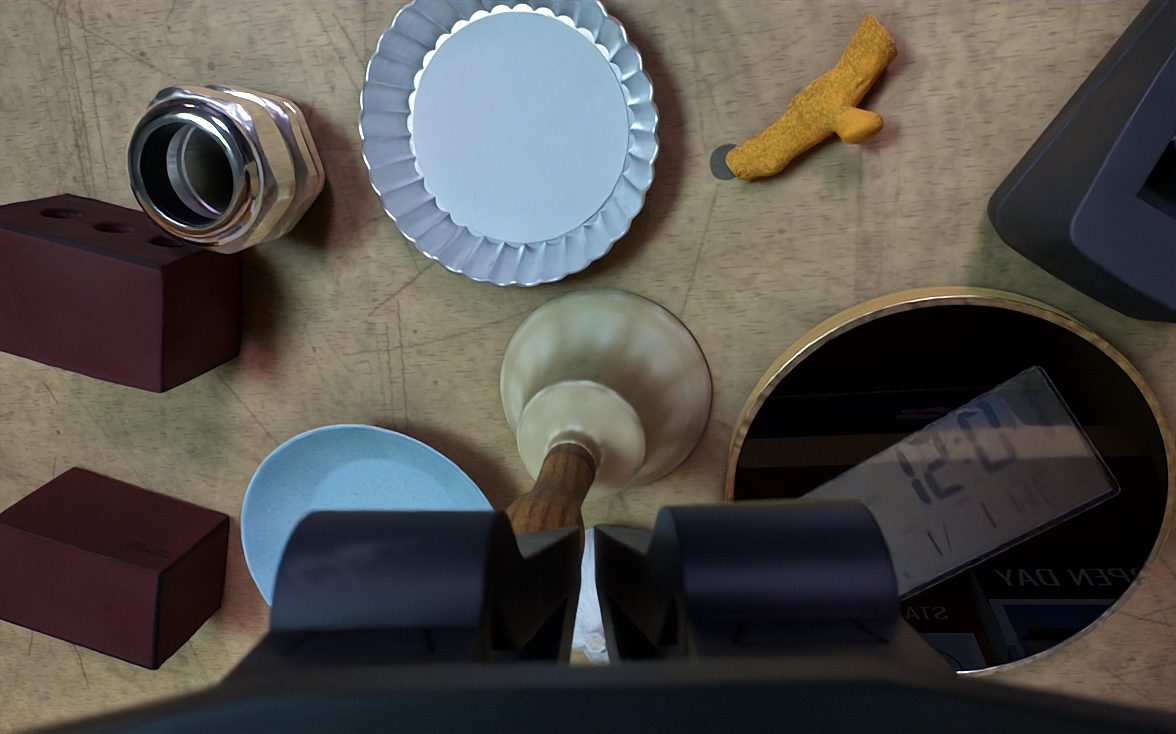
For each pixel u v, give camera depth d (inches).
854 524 3.29
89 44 13.14
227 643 16.74
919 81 11.38
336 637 3.05
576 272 12.26
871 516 3.32
